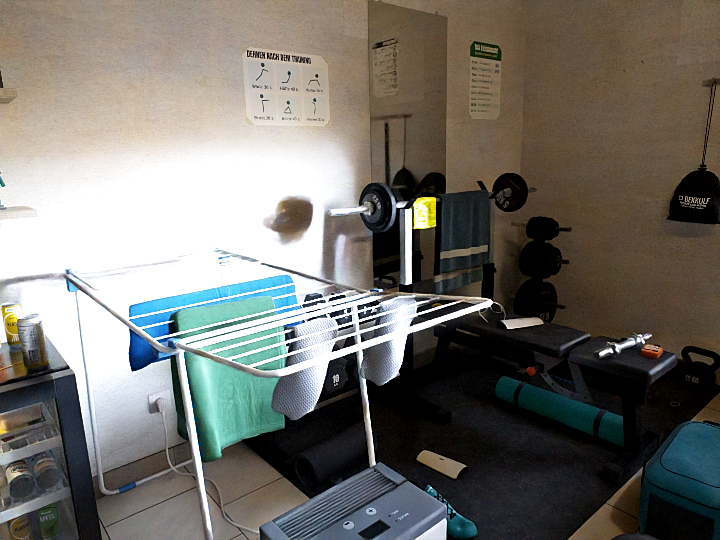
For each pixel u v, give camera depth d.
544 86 3.125
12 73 1.542
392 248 2.686
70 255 1.718
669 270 2.755
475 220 2.629
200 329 1.151
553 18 3.015
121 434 1.921
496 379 2.783
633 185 2.825
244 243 2.131
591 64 2.892
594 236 3.039
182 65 1.860
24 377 1.330
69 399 1.348
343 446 1.963
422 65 2.625
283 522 1.032
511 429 2.278
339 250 2.465
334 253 2.448
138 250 1.859
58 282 1.707
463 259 2.595
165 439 1.997
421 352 2.969
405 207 2.293
